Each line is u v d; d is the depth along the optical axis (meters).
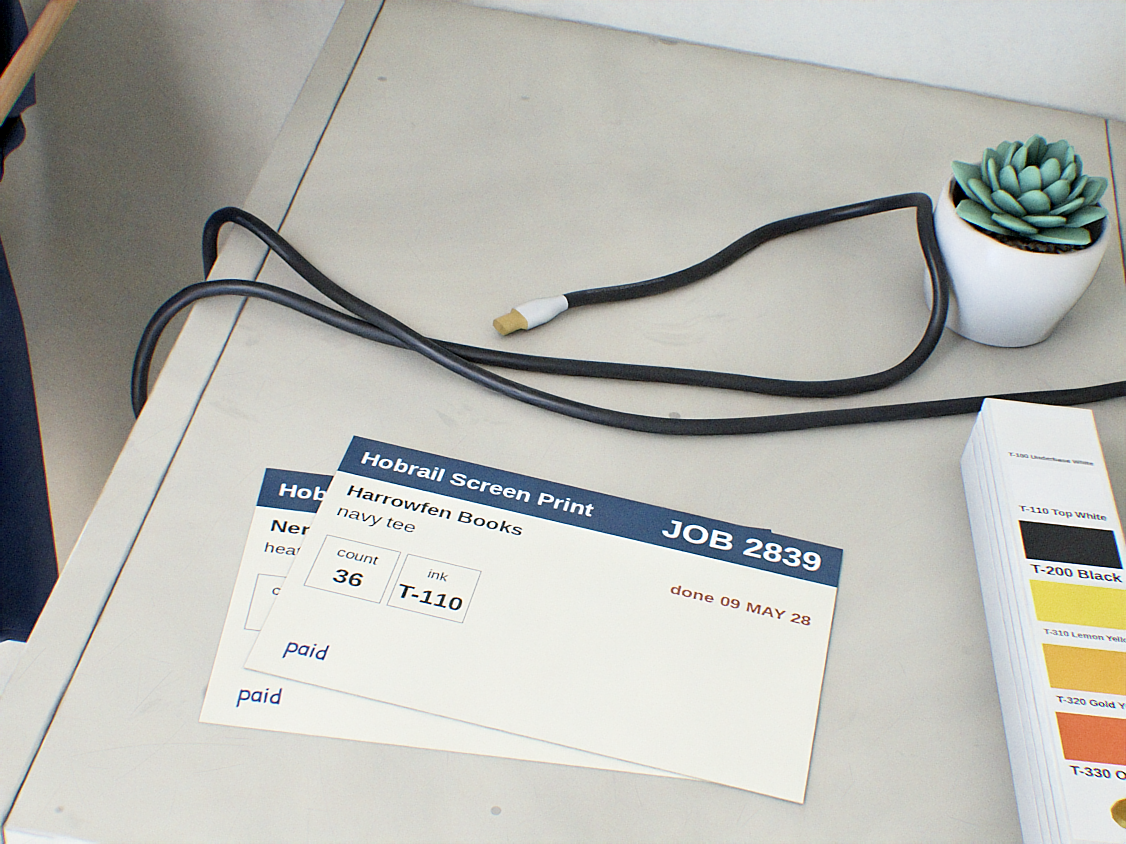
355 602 0.731
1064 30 1.048
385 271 0.890
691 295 0.905
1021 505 0.760
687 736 0.701
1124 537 0.815
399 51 1.038
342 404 0.817
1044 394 0.870
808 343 0.889
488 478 0.792
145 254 1.264
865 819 0.684
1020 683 0.711
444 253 0.906
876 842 0.677
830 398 0.860
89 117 1.189
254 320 0.852
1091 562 0.740
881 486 0.820
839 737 0.712
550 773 0.682
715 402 0.848
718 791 0.686
